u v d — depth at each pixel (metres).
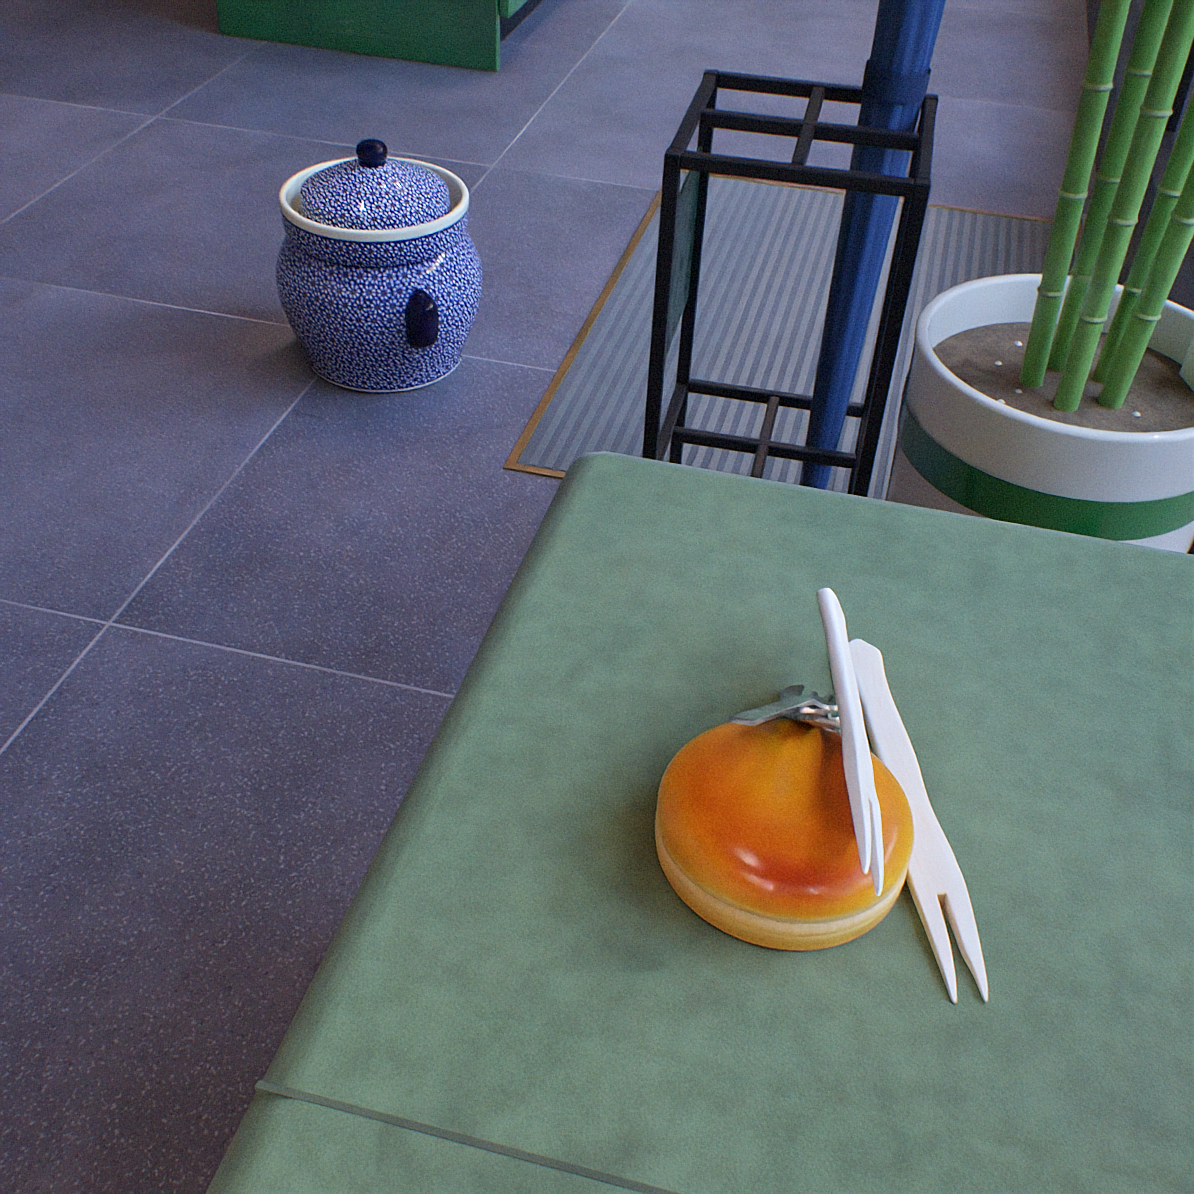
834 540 0.724
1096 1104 0.475
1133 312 0.818
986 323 0.947
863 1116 0.468
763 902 0.502
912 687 0.637
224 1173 0.449
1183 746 0.614
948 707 0.628
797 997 0.504
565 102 2.454
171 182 2.114
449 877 0.540
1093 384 0.880
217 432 1.578
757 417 1.645
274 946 1.034
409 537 1.437
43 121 2.281
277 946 1.034
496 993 0.500
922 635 0.667
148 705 1.228
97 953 1.024
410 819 0.566
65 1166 0.897
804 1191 0.447
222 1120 0.925
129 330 1.753
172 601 1.341
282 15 2.602
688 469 0.774
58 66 2.485
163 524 1.437
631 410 1.648
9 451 1.530
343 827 1.127
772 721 0.566
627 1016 0.495
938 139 2.385
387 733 1.213
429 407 1.639
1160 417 0.852
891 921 0.532
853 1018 0.498
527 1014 0.494
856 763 0.515
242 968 1.018
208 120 2.317
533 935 0.520
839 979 0.511
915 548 0.722
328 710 1.232
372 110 2.385
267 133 2.284
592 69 2.596
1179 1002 0.509
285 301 1.607
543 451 1.570
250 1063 0.958
